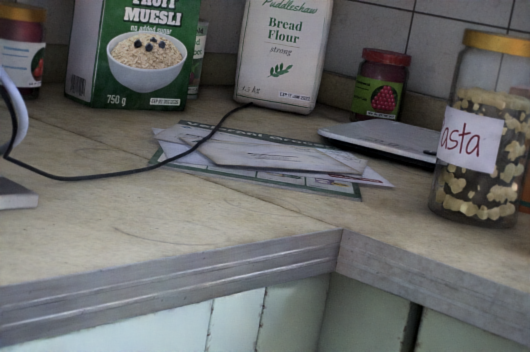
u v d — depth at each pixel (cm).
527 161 98.8
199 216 77.8
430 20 143.8
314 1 136.9
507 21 136.4
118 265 62.7
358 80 139.7
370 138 118.0
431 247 80.2
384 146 114.4
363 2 150.8
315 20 137.3
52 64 131.9
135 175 87.8
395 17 147.4
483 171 88.5
